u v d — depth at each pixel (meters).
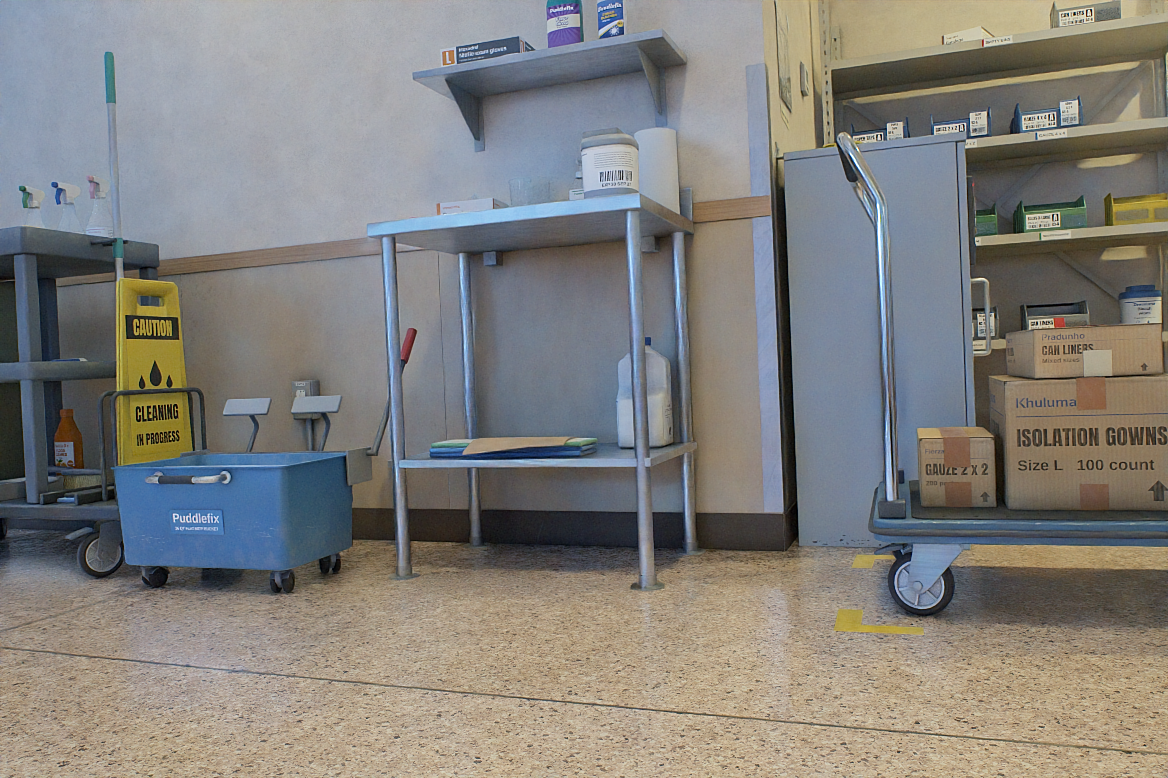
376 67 2.905
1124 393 1.719
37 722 1.440
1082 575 2.084
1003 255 3.717
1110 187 3.608
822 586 2.098
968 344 2.401
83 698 1.545
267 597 2.225
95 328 3.349
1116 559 2.224
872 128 3.912
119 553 2.576
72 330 3.389
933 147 2.413
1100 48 3.461
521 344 2.759
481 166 2.788
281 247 3.045
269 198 3.063
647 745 1.260
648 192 2.454
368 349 2.945
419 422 2.889
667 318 2.600
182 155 3.186
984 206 3.770
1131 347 1.725
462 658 1.683
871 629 1.748
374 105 2.912
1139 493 1.716
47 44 3.393
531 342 2.747
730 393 2.544
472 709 1.425
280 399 3.071
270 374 3.082
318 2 2.973
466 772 1.199
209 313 3.164
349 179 2.952
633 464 2.156
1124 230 3.173
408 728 1.358
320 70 2.978
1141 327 1.719
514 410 2.774
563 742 1.283
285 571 2.251
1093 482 1.741
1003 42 3.282
